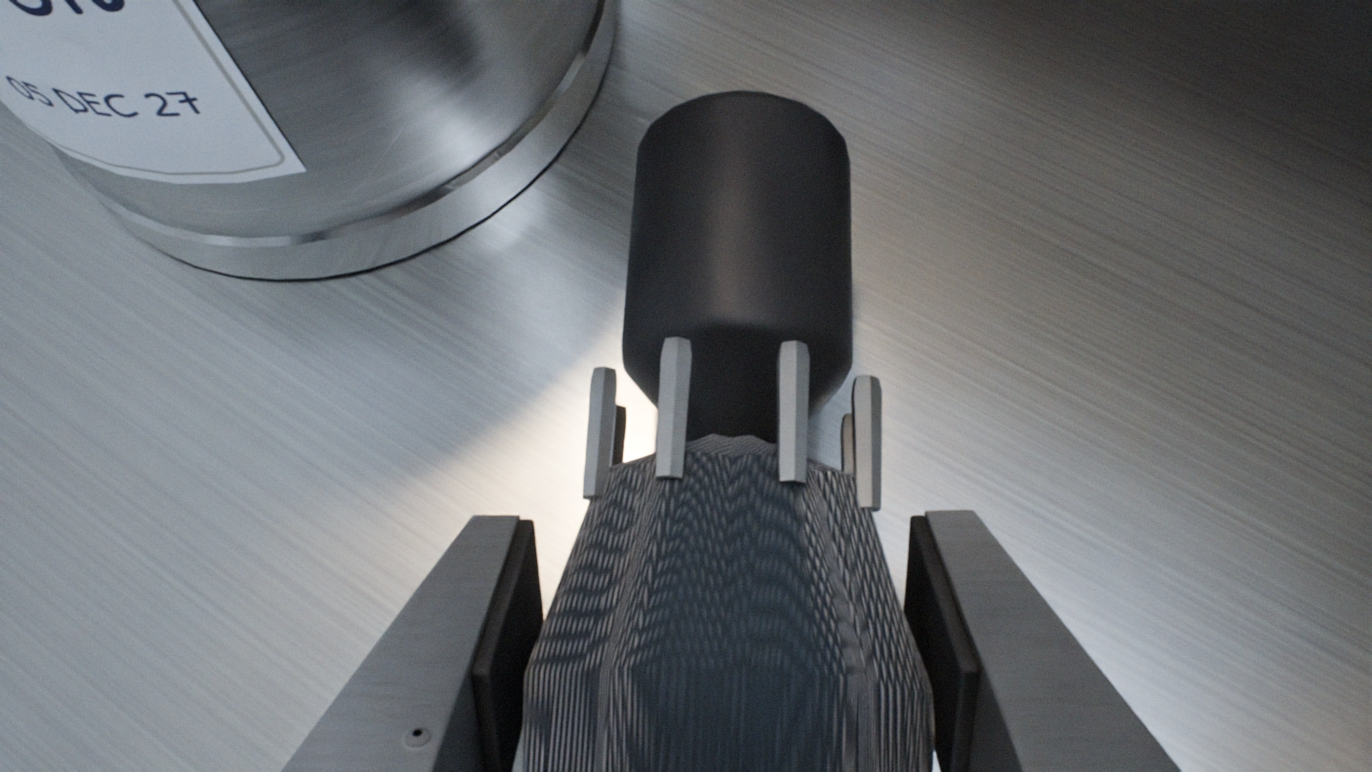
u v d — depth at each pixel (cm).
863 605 12.3
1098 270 18.2
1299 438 16.8
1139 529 16.4
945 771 11.6
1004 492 16.7
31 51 13.1
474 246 18.9
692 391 13.8
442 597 12.0
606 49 20.0
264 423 17.7
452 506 17.0
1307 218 18.4
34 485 17.4
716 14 20.8
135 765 15.6
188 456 17.5
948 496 16.7
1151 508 16.5
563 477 17.1
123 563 16.8
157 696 16.0
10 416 18.0
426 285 18.6
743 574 11.7
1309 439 16.8
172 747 15.7
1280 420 17.0
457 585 12.3
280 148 15.3
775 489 12.3
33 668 16.2
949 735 11.4
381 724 10.0
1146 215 18.6
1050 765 9.2
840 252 14.6
